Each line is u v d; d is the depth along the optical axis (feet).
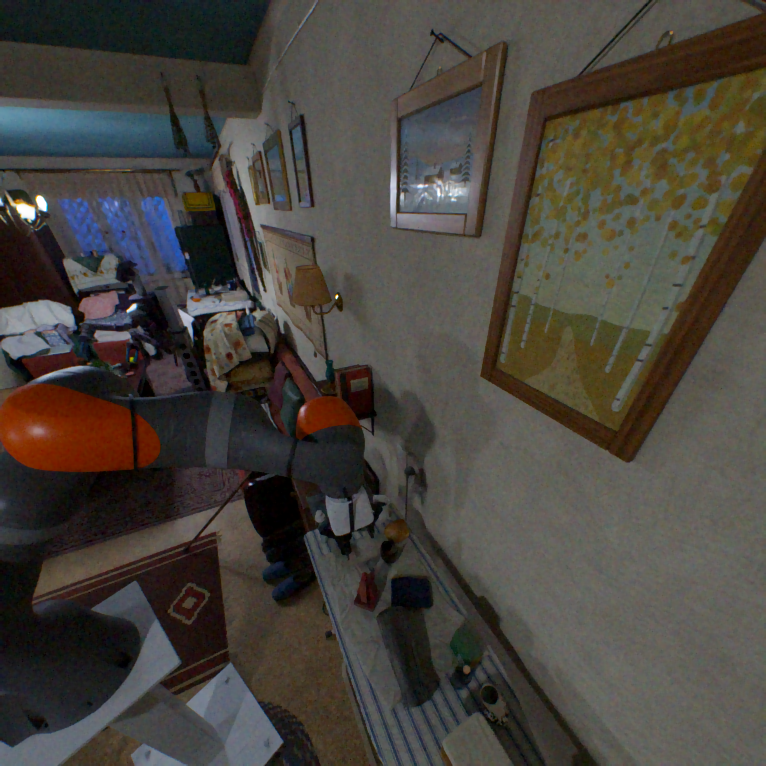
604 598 1.919
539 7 1.387
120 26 4.178
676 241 1.172
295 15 3.529
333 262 4.566
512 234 1.749
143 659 2.640
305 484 5.471
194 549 6.919
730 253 1.039
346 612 3.016
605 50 1.226
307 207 4.947
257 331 9.530
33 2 3.644
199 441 1.655
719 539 1.321
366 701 2.480
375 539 3.660
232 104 5.625
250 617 5.761
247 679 5.009
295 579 6.269
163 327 9.020
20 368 12.793
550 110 1.408
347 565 3.409
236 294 14.023
